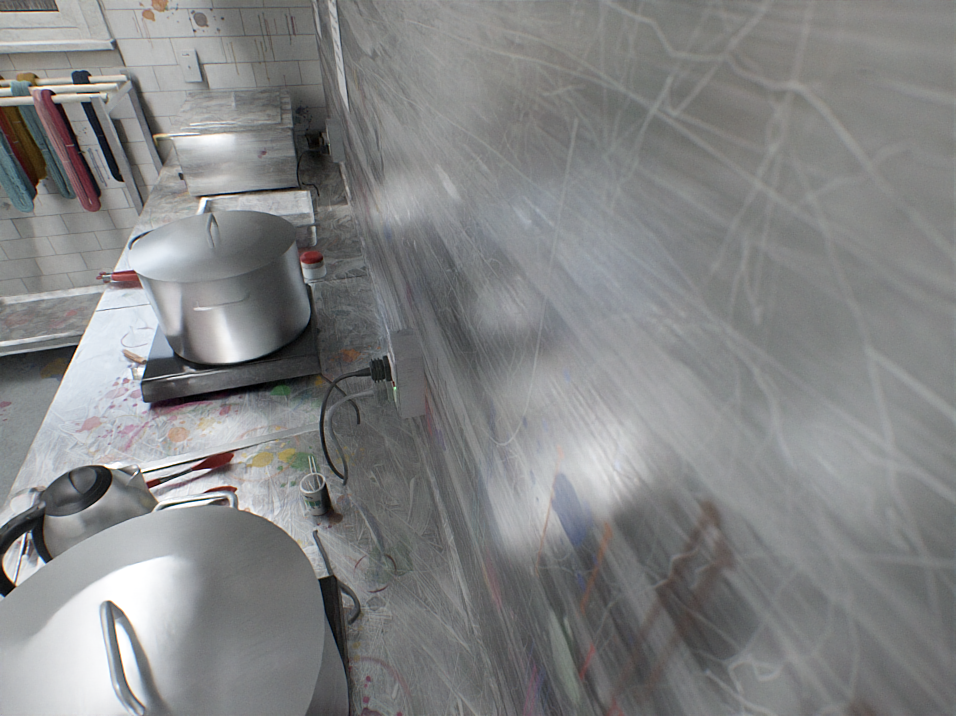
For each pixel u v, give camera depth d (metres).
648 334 0.183
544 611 0.365
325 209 1.793
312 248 1.569
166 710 0.390
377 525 0.834
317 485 0.854
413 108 0.507
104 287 2.607
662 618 0.207
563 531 0.300
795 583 0.137
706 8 0.133
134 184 1.974
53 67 2.096
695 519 0.174
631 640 0.237
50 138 1.859
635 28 0.161
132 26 2.088
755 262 0.131
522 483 0.364
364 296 1.364
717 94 0.134
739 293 0.138
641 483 0.205
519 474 0.367
